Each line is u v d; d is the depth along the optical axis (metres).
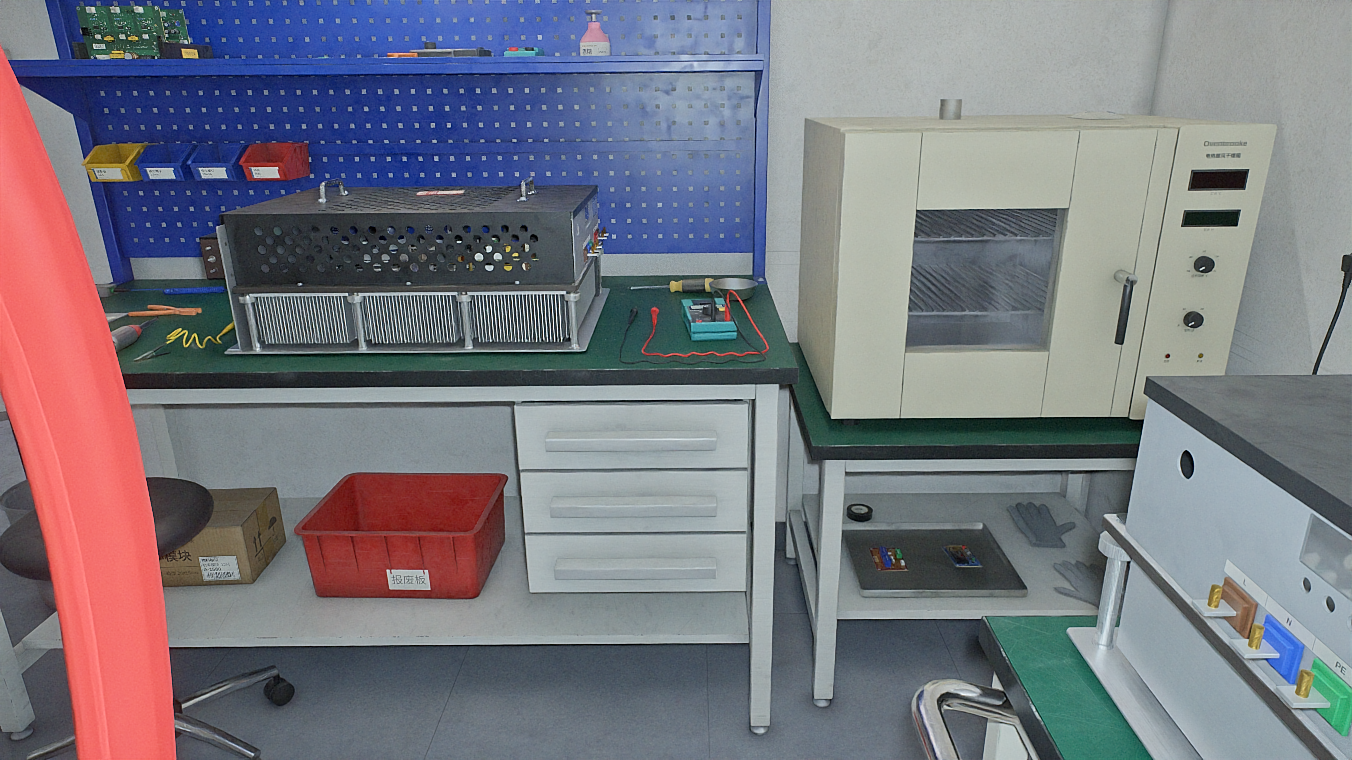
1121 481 2.178
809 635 2.051
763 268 2.104
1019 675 0.693
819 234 1.739
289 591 1.896
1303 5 1.526
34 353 0.059
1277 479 0.487
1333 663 0.450
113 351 0.064
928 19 1.967
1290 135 1.559
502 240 1.490
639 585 1.626
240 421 2.307
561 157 2.073
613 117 2.005
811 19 1.968
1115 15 1.962
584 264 1.640
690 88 2.019
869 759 1.675
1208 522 0.557
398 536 1.803
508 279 1.512
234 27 1.945
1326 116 1.471
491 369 1.453
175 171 1.915
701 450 1.532
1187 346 1.560
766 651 1.672
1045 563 1.973
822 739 1.727
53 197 0.057
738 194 2.063
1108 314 1.541
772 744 1.715
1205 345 1.559
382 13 1.934
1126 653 0.680
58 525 0.065
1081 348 1.562
